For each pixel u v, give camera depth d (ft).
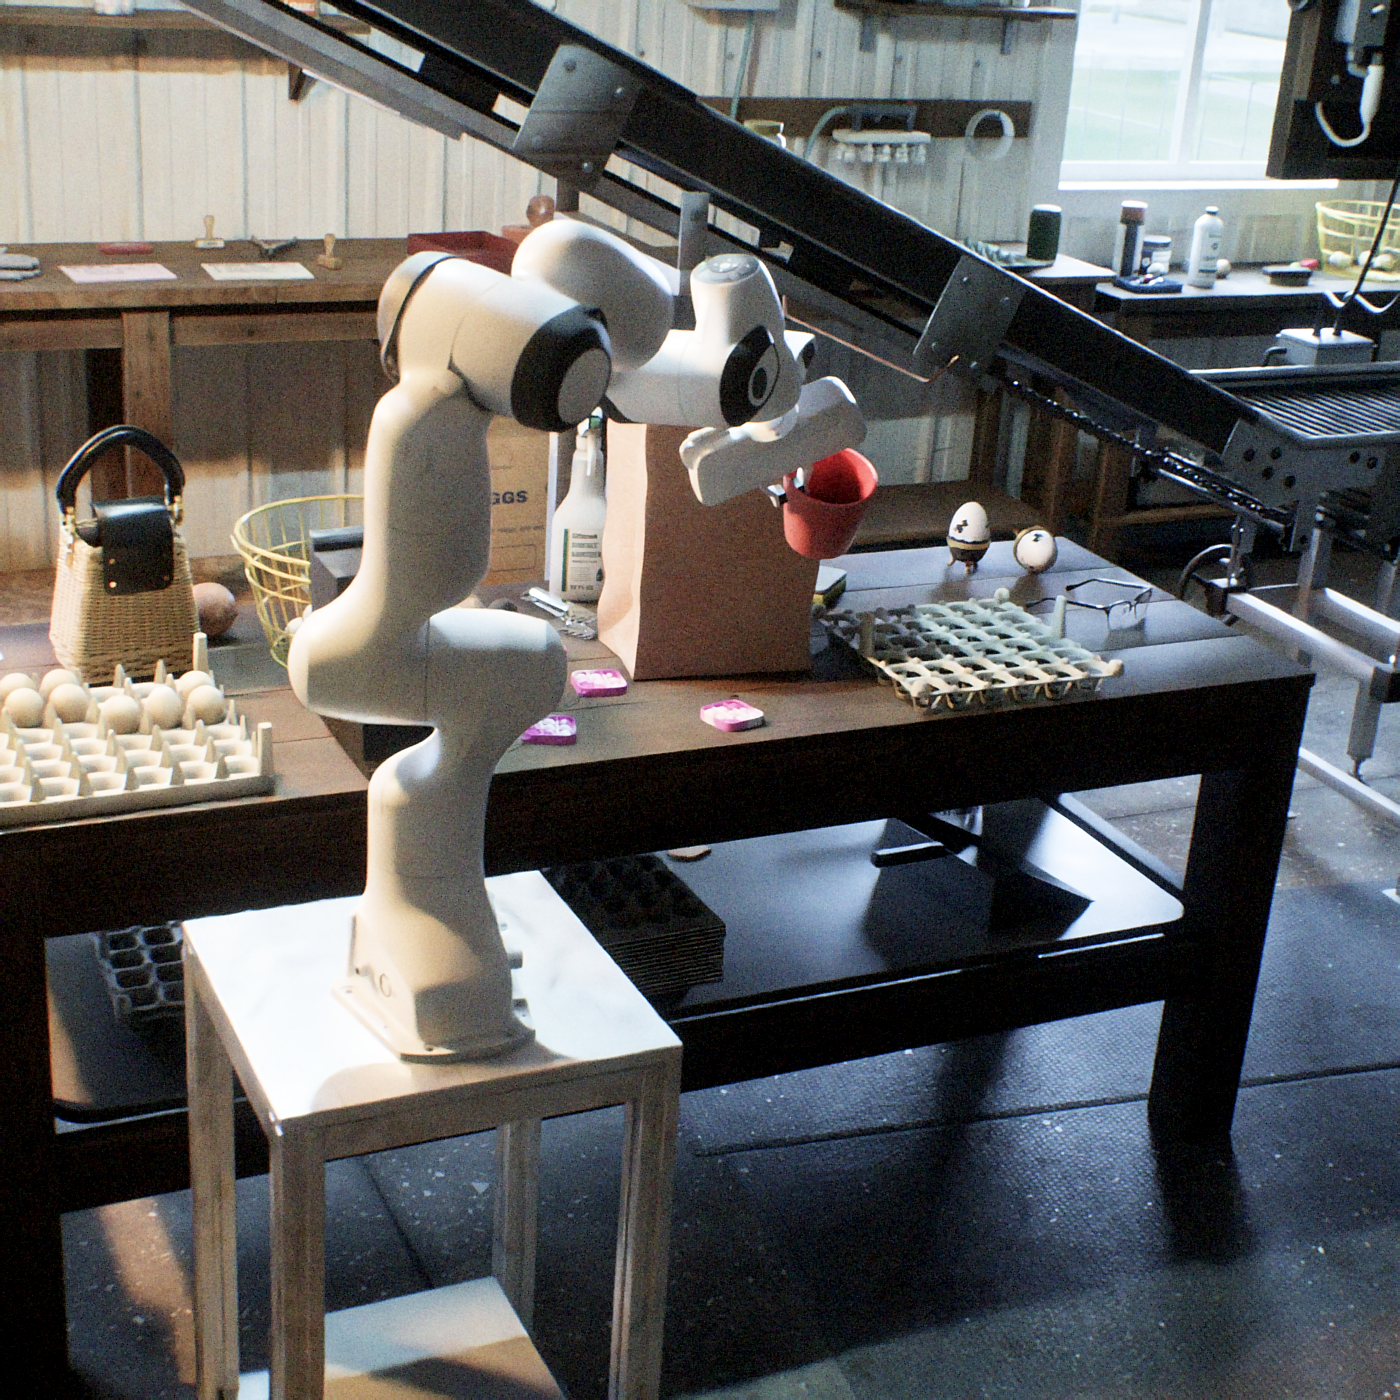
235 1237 7.697
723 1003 9.371
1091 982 10.087
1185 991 10.375
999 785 9.386
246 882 8.024
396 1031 6.670
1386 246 20.177
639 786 8.602
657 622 9.236
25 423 15.502
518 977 7.029
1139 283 17.962
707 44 16.651
